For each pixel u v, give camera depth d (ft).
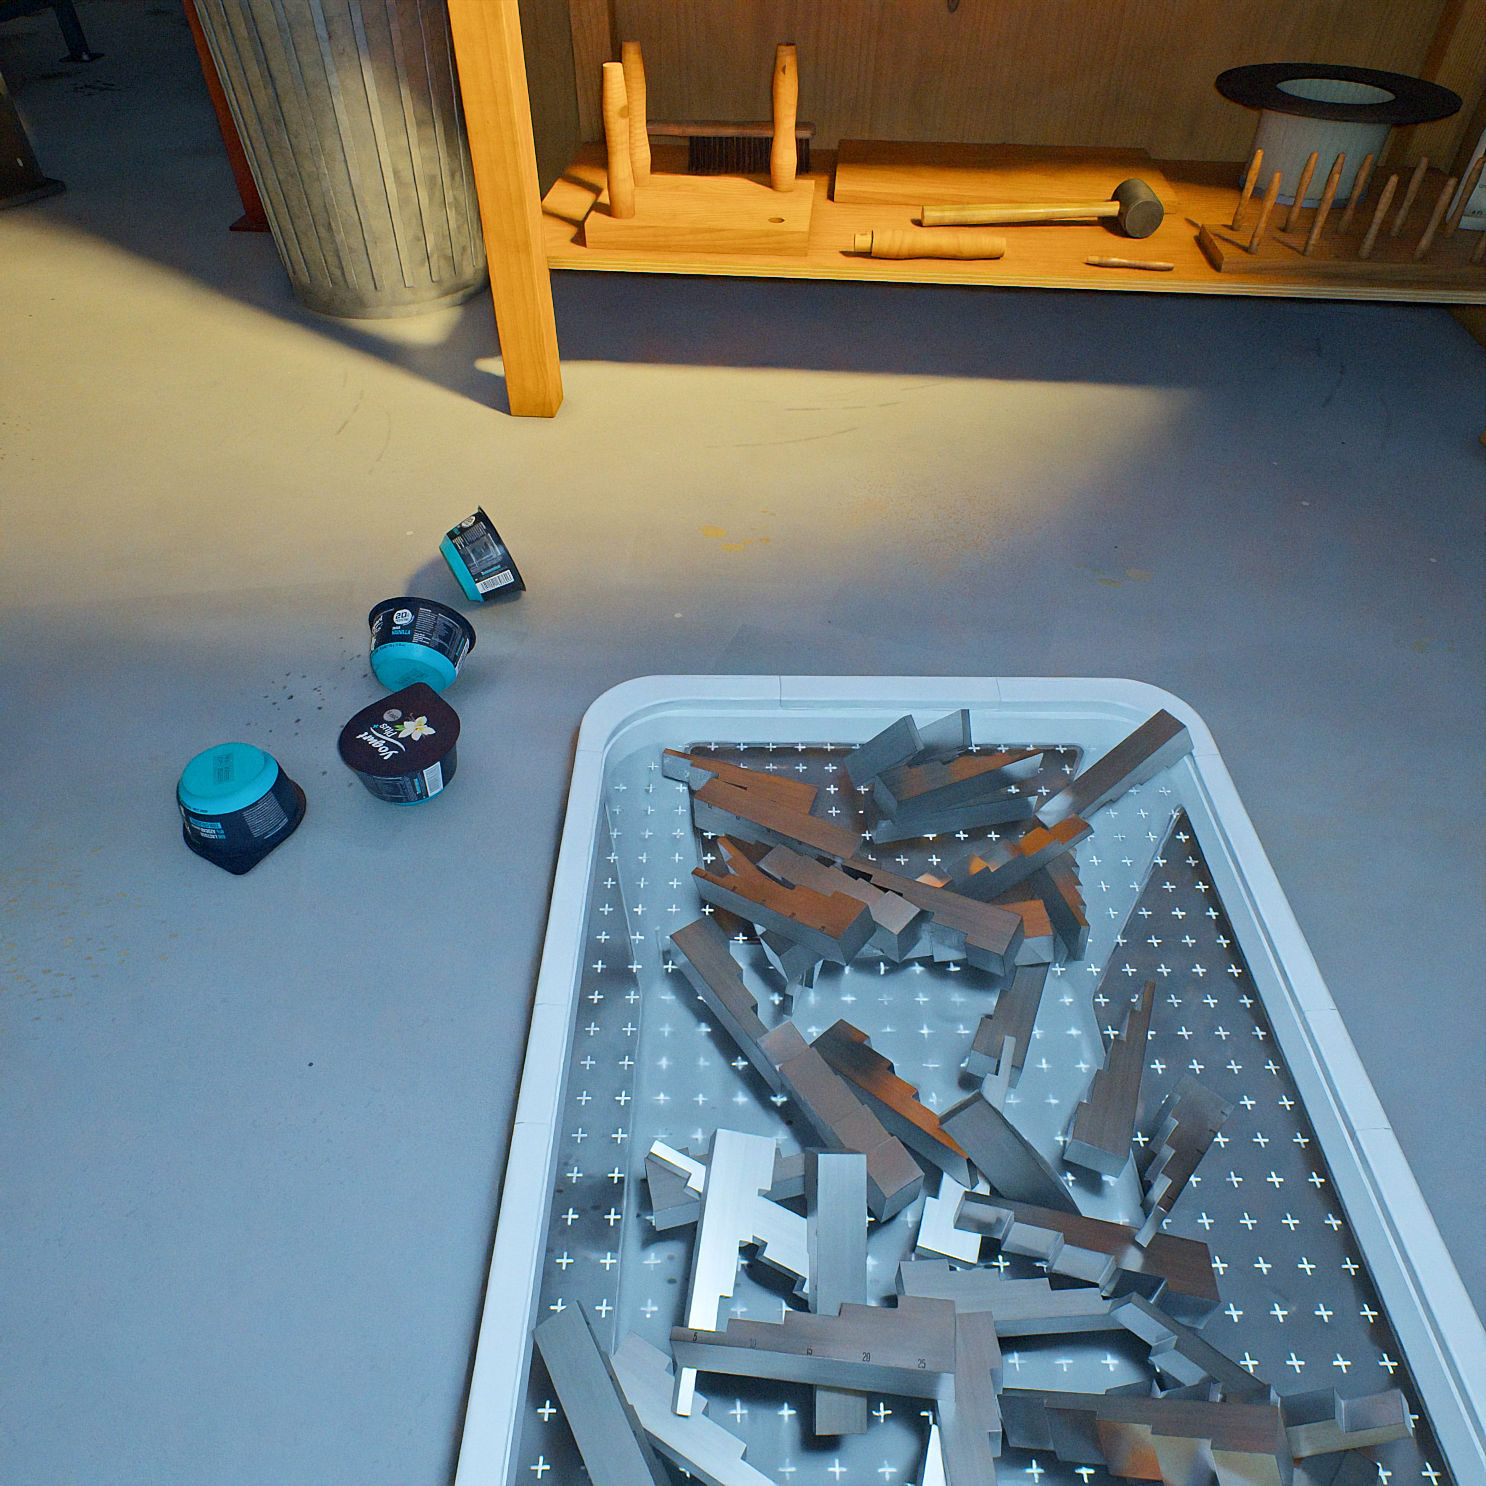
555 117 6.216
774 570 4.087
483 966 2.782
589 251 4.715
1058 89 5.892
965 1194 1.439
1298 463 4.697
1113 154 5.601
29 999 2.705
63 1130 2.454
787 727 2.257
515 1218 1.443
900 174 5.337
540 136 6.293
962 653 3.727
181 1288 2.208
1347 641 3.785
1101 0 5.597
